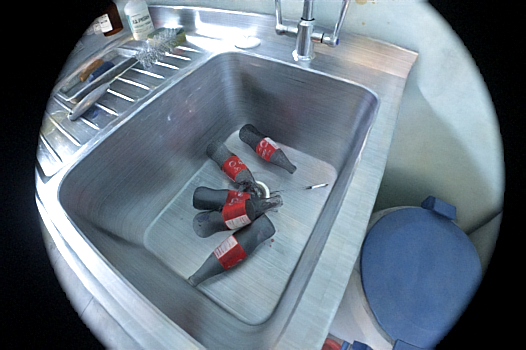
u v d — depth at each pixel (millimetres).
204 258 459
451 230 446
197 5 544
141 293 201
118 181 383
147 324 181
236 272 442
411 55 374
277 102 540
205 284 428
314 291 199
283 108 544
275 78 490
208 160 615
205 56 473
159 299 222
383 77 416
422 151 534
